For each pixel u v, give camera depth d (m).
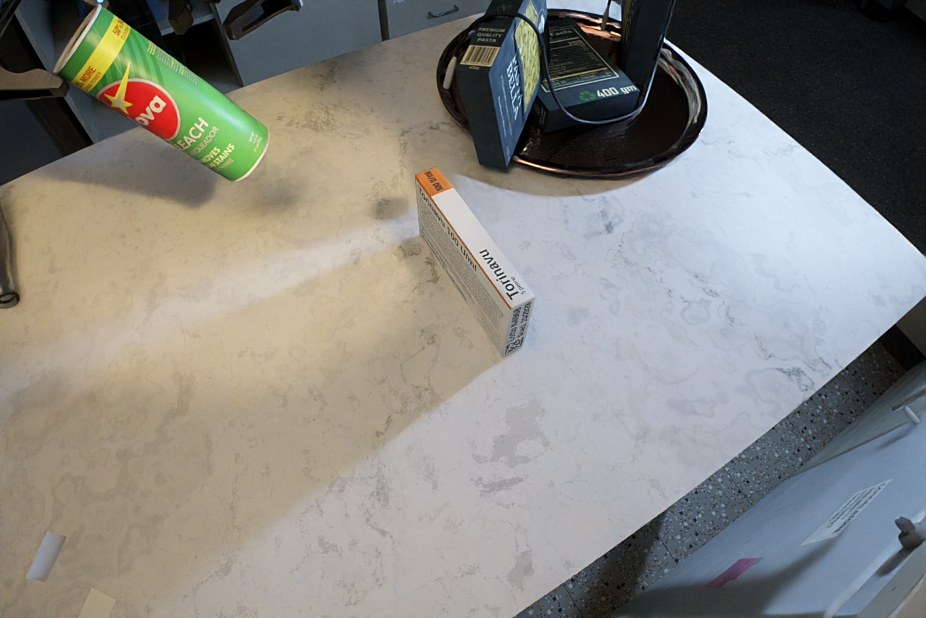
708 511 1.179
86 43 0.343
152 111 0.400
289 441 0.438
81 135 1.707
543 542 0.403
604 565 1.115
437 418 0.453
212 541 0.394
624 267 0.544
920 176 1.826
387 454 0.435
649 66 0.678
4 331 0.482
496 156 0.578
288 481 0.421
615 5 0.828
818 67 2.170
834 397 1.336
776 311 0.521
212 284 0.519
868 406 1.323
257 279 0.523
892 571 0.375
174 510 0.404
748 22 2.337
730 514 1.175
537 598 0.381
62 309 0.498
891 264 0.561
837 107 2.018
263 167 0.606
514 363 0.483
